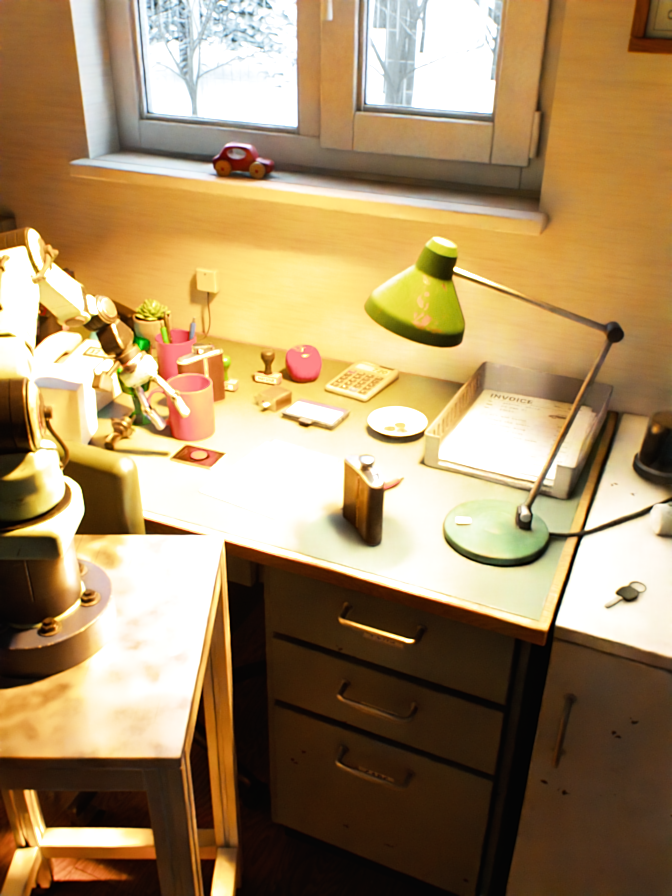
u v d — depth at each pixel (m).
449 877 1.446
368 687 1.312
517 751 1.344
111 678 0.959
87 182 1.917
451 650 1.208
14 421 0.851
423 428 1.529
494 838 1.379
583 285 1.577
